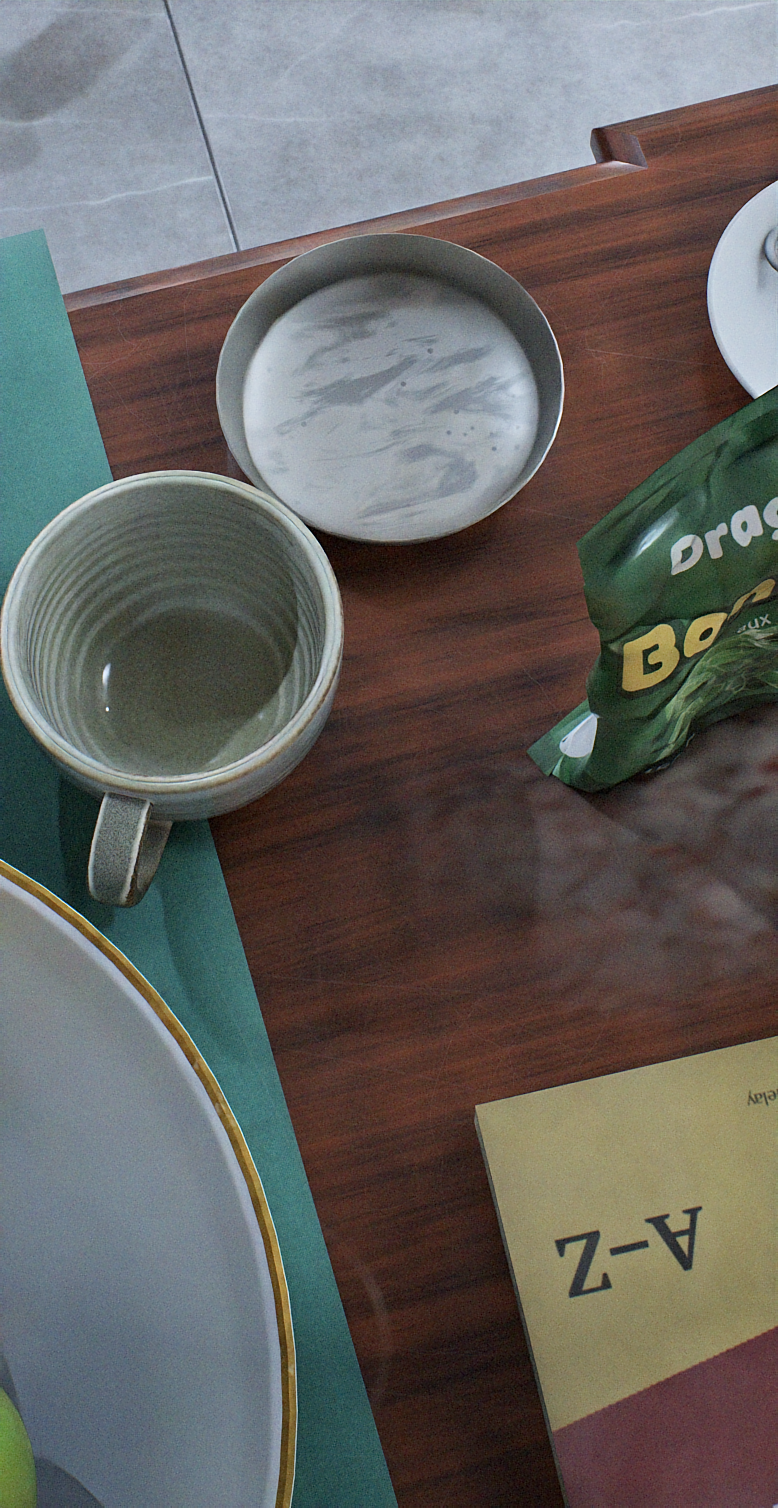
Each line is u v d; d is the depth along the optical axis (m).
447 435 0.861
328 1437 0.718
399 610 0.835
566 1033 0.771
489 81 2.062
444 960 0.782
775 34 2.079
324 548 0.846
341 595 0.838
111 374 0.877
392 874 0.795
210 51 2.080
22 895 0.658
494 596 0.837
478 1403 0.723
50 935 0.658
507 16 2.091
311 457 0.858
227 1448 0.615
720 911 0.787
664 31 2.082
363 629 0.832
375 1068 0.767
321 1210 0.748
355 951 0.784
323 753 0.813
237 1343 0.622
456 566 0.842
